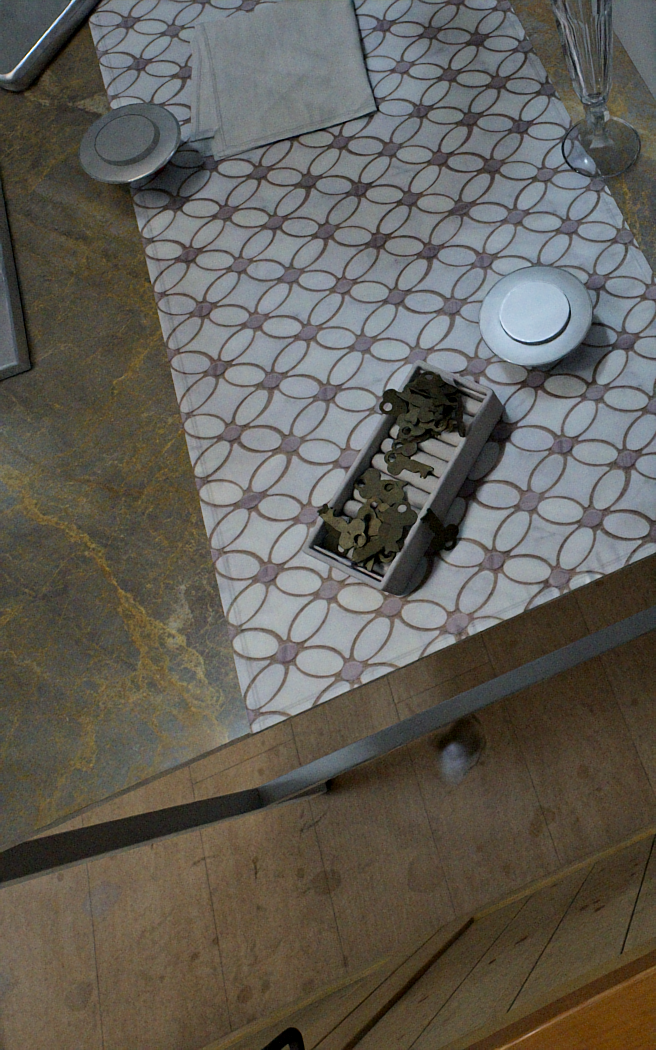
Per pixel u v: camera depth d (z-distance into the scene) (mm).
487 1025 519
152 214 659
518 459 554
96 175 637
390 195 651
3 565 549
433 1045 559
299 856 1202
